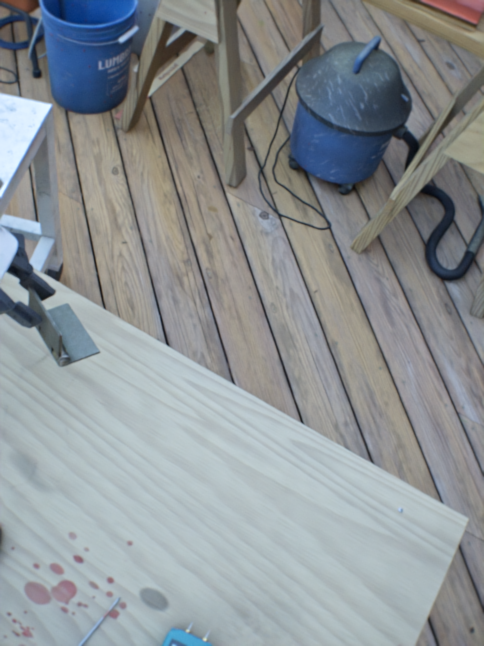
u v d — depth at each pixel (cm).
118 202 220.5
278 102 255.9
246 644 83.2
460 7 161.2
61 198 218.3
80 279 203.6
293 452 97.5
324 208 231.3
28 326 89.0
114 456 93.5
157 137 237.8
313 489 95.0
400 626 86.7
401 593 89.0
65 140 231.6
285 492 94.3
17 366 98.3
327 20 288.9
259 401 100.9
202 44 267.2
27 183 219.7
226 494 93.0
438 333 211.5
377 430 191.6
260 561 88.9
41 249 181.7
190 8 185.0
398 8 163.6
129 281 205.6
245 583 87.2
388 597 88.5
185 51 264.6
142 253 211.5
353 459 98.1
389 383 199.9
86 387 98.2
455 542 93.7
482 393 202.6
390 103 206.4
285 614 85.8
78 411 96.1
